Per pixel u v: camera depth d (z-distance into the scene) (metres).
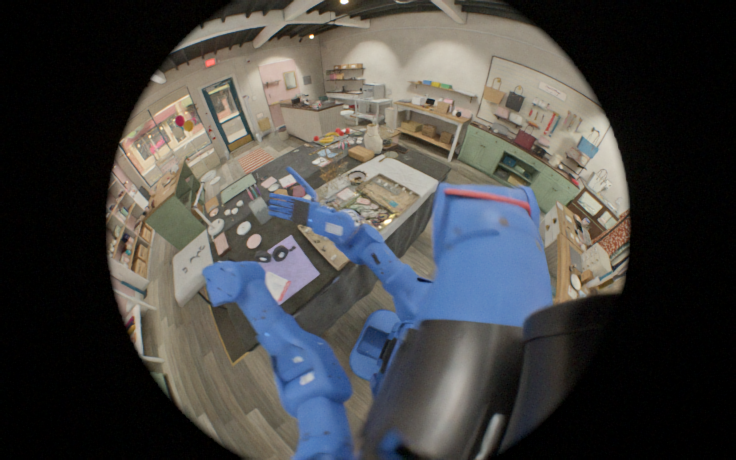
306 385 0.203
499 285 0.072
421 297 0.367
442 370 0.058
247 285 0.266
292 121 3.447
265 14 1.084
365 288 1.324
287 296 0.645
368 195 1.029
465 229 0.116
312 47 3.415
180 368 0.763
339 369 0.260
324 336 1.262
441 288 0.104
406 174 1.184
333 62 3.762
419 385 0.059
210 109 2.666
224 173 3.069
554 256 0.923
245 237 0.843
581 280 0.542
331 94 4.403
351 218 0.425
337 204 0.987
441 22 1.567
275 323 0.257
